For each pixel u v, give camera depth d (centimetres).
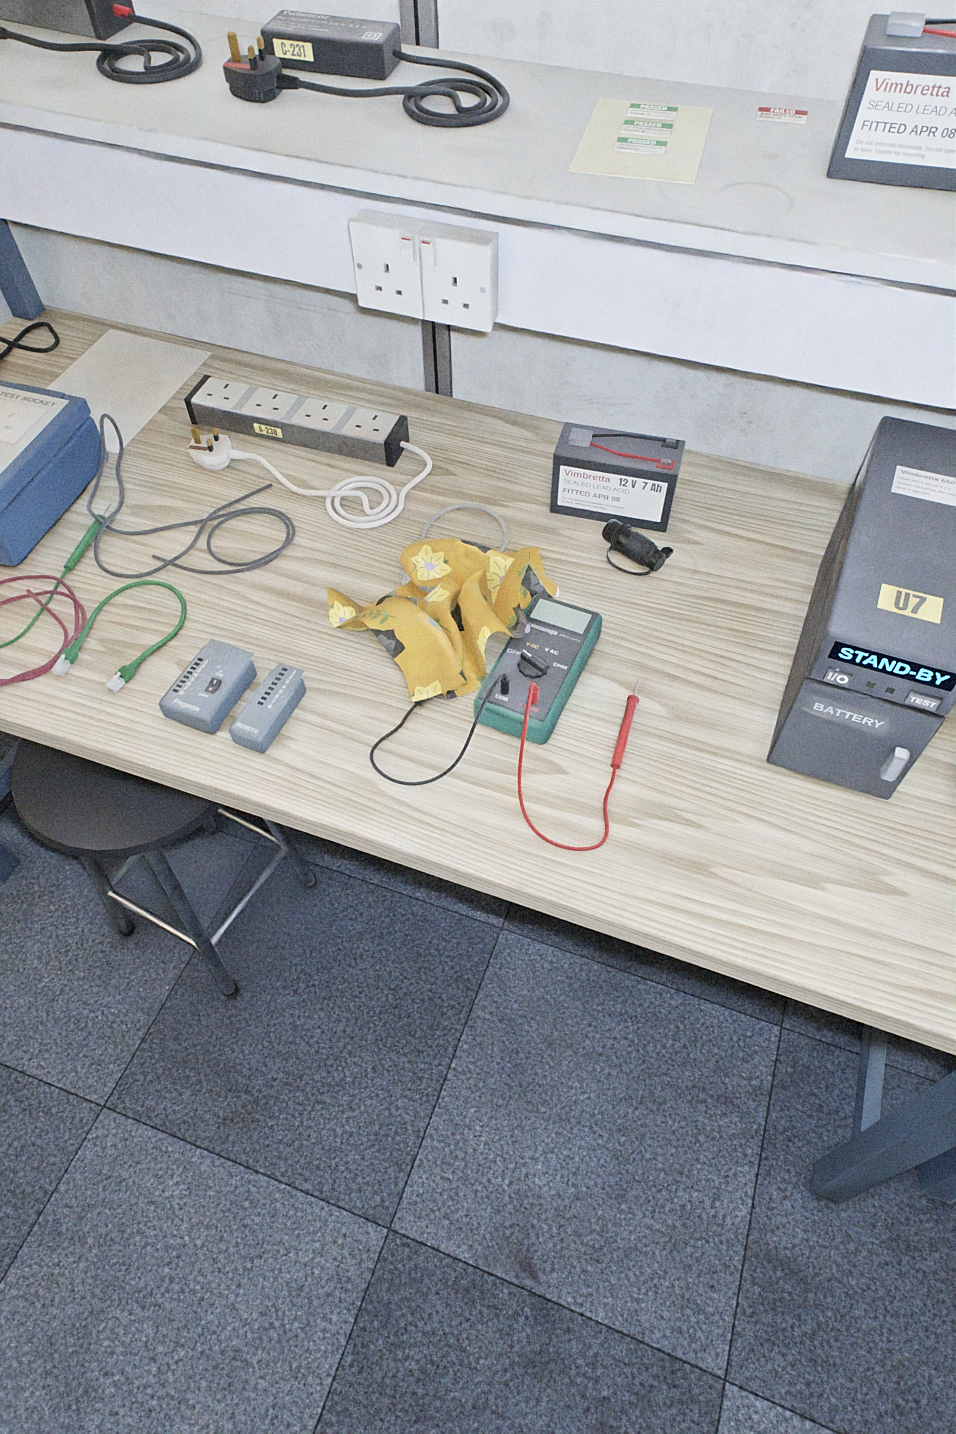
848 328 82.0
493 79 90.4
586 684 100.3
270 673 98.2
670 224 75.6
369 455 121.8
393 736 96.4
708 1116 145.2
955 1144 103.3
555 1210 137.7
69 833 117.3
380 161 82.0
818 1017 154.2
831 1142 143.0
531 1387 125.6
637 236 77.2
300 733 96.7
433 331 125.3
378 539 114.1
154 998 157.1
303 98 89.7
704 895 85.4
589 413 127.1
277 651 103.5
